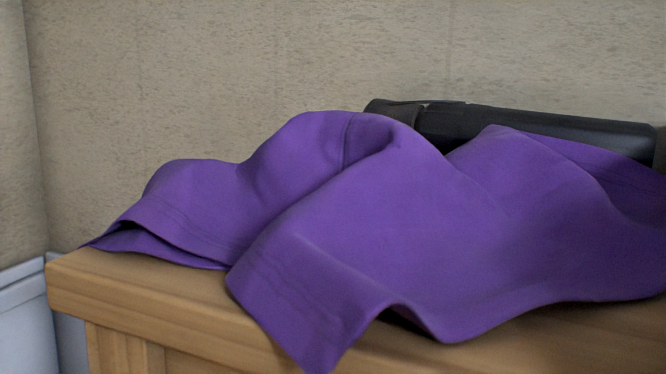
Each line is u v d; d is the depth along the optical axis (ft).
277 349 0.881
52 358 3.075
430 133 1.759
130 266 1.061
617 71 1.742
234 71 2.302
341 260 0.969
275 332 0.862
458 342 0.849
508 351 0.830
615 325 0.904
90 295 1.030
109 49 2.541
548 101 1.843
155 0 2.379
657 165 1.757
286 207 1.191
